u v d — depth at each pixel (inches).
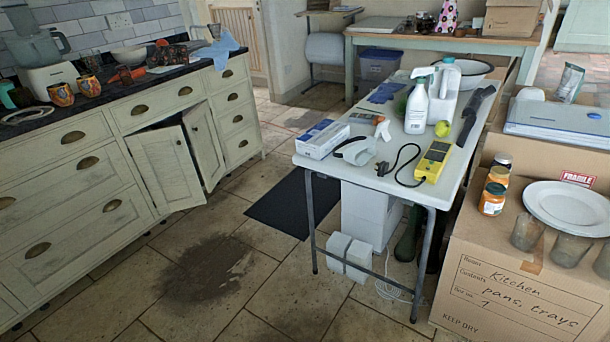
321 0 134.26
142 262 70.02
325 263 66.31
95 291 64.46
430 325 53.88
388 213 60.02
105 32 75.19
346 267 61.10
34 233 53.96
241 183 92.61
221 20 155.90
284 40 131.38
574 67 55.37
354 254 57.91
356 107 60.93
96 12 72.59
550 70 153.58
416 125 49.76
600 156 42.37
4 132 46.45
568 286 34.45
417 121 49.34
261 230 75.81
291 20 131.78
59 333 57.37
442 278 44.38
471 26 103.35
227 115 84.30
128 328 57.25
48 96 54.81
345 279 62.70
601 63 156.83
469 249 39.21
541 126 45.52
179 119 80.25
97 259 64.51
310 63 148.74
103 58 75.79
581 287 33.69
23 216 52.26
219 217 80.75
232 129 87.24
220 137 84.17
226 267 67.25
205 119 77.23
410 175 41.65
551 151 45.39
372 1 130.59
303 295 60.37
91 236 62.56
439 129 47.87
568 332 37.55
